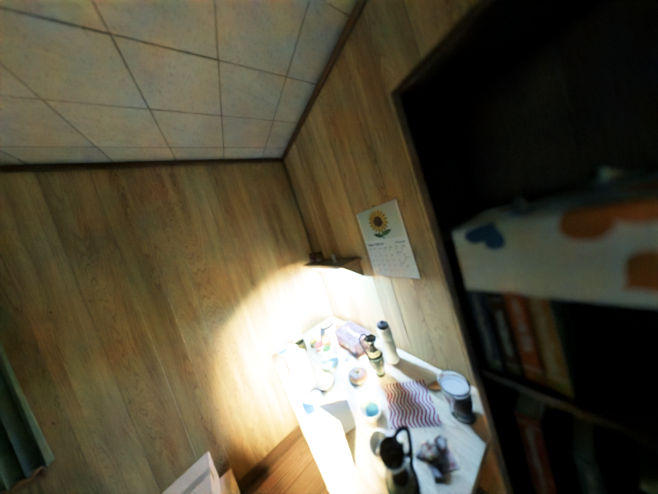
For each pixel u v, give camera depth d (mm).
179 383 1051
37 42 498
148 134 914
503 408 431
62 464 806
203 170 1268
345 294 1368
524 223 269
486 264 323
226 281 1250
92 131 804
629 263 207
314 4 611
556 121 360
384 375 844
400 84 356
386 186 780
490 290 330
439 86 383
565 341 312
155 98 751
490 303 352
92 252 942
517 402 390
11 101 607
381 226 861
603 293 227
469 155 491
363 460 570
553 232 247
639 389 277
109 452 881
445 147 454
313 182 1284
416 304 829
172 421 1013
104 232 975
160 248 1089
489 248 313
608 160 325
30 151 802
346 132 883
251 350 1274
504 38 306
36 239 854
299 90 944
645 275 201
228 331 1216
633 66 284
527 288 285
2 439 699
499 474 614
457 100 468
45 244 866
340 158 974
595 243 221
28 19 456
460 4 443
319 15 647
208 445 1081
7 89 574
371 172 826
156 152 1054
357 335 1096
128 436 920
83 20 487
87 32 510
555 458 375
